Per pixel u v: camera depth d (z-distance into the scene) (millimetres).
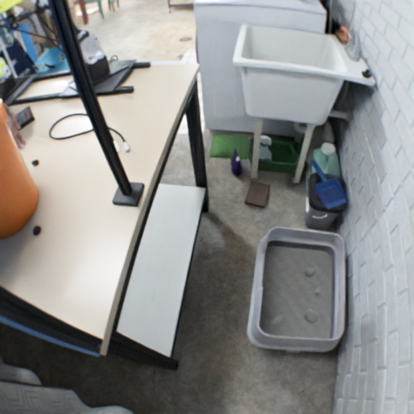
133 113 797
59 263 547
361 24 1109
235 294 1422
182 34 3139
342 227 1482
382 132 1004
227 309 1382
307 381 1166
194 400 1141
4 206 506
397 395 610
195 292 1433
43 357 1222
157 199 1452
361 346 976
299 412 1084
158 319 1131
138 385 1177
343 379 1061
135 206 614
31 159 724
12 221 550
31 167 706
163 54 2819
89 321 482
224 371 1216
